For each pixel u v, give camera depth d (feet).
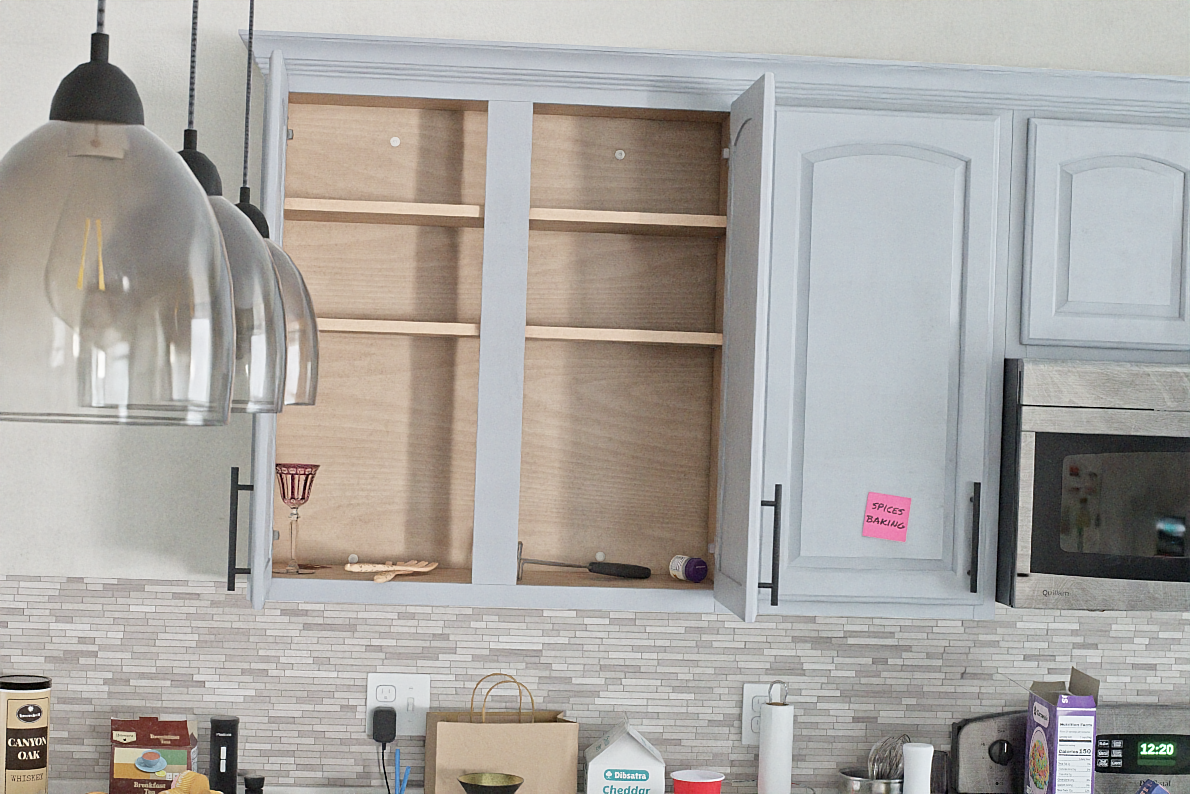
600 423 12.869
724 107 11.951
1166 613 13.188
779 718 12.502
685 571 12.388
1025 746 12.856
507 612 12.852
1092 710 12.067
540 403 12.838
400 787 12.809
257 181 12.731
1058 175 12.049
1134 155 12.091
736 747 12.976
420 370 12.777
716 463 12.629
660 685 12.939
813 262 11.933
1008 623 13.110
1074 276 12.057
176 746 12.341
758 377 10.723
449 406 12.793
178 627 12.690
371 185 12.744
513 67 11.797
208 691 12.712
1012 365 11.946
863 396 11.962
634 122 12.871
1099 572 11.764
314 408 12.727
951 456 12.027
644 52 11.769
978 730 12.831
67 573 12.657
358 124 12.735
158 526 12.699
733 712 12.971
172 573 12.708
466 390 12.801
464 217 12.006
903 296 11.976
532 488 12.838
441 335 12.325
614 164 12.863
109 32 12.651
